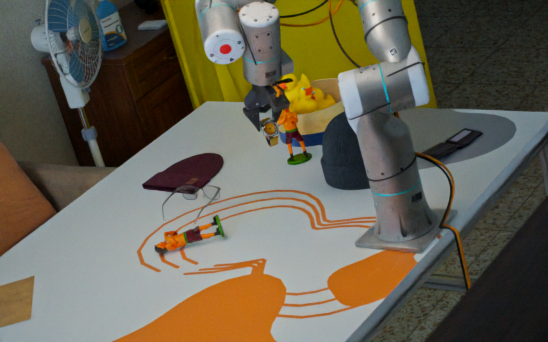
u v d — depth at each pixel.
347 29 4.675
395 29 3.116
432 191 3.434
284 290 3.178
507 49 6.307
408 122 3.862
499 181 3.425
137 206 3.833
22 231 4.648
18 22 5.139
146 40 5.057
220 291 3.255
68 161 5.400
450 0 7.142
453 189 3.238
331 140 3.532
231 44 3.213
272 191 3.686
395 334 4.356
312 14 4.615
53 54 4.599
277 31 3.230
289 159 3.812
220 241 3.497
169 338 3.115
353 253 3.251
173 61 5.190
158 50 5.113
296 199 3.602
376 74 3.074
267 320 3.073
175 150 4.134
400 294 3.076
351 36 4.690
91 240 3.709
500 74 6.058
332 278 3.169
